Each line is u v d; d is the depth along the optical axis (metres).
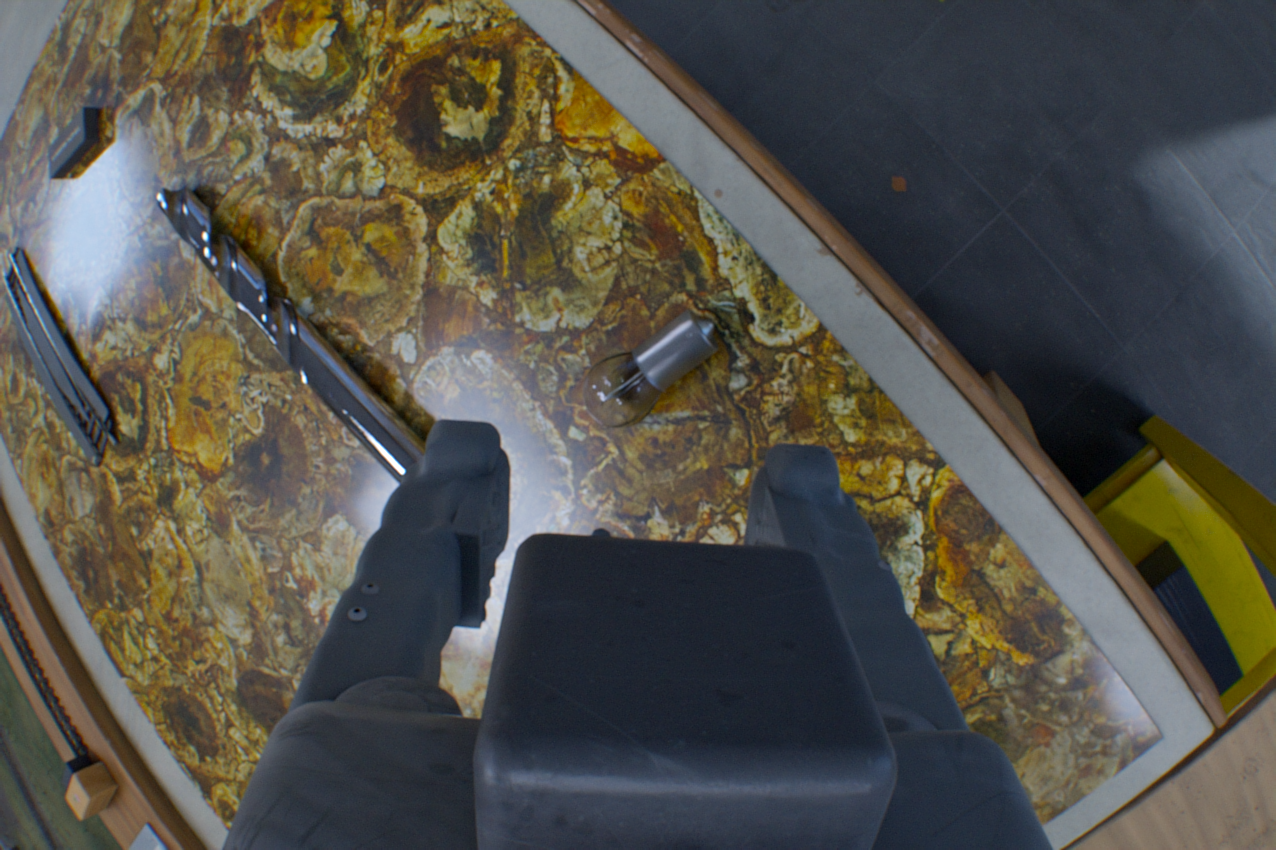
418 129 0.306
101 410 0.391
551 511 0.306
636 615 0.076
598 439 0.296
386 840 0.072
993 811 0.081
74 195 0.390
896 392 0.261
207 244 0.328
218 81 0.340
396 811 0.076
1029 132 0.976
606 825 0.060
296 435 0.343
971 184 1.012
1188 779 0.338
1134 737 0.244
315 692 0.112
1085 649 0.248
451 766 0.083
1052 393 1.010
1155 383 0.960
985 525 0.255
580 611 0.076
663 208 0.278
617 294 0.287
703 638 0.074
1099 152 0.948
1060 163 0.968
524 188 0.294
